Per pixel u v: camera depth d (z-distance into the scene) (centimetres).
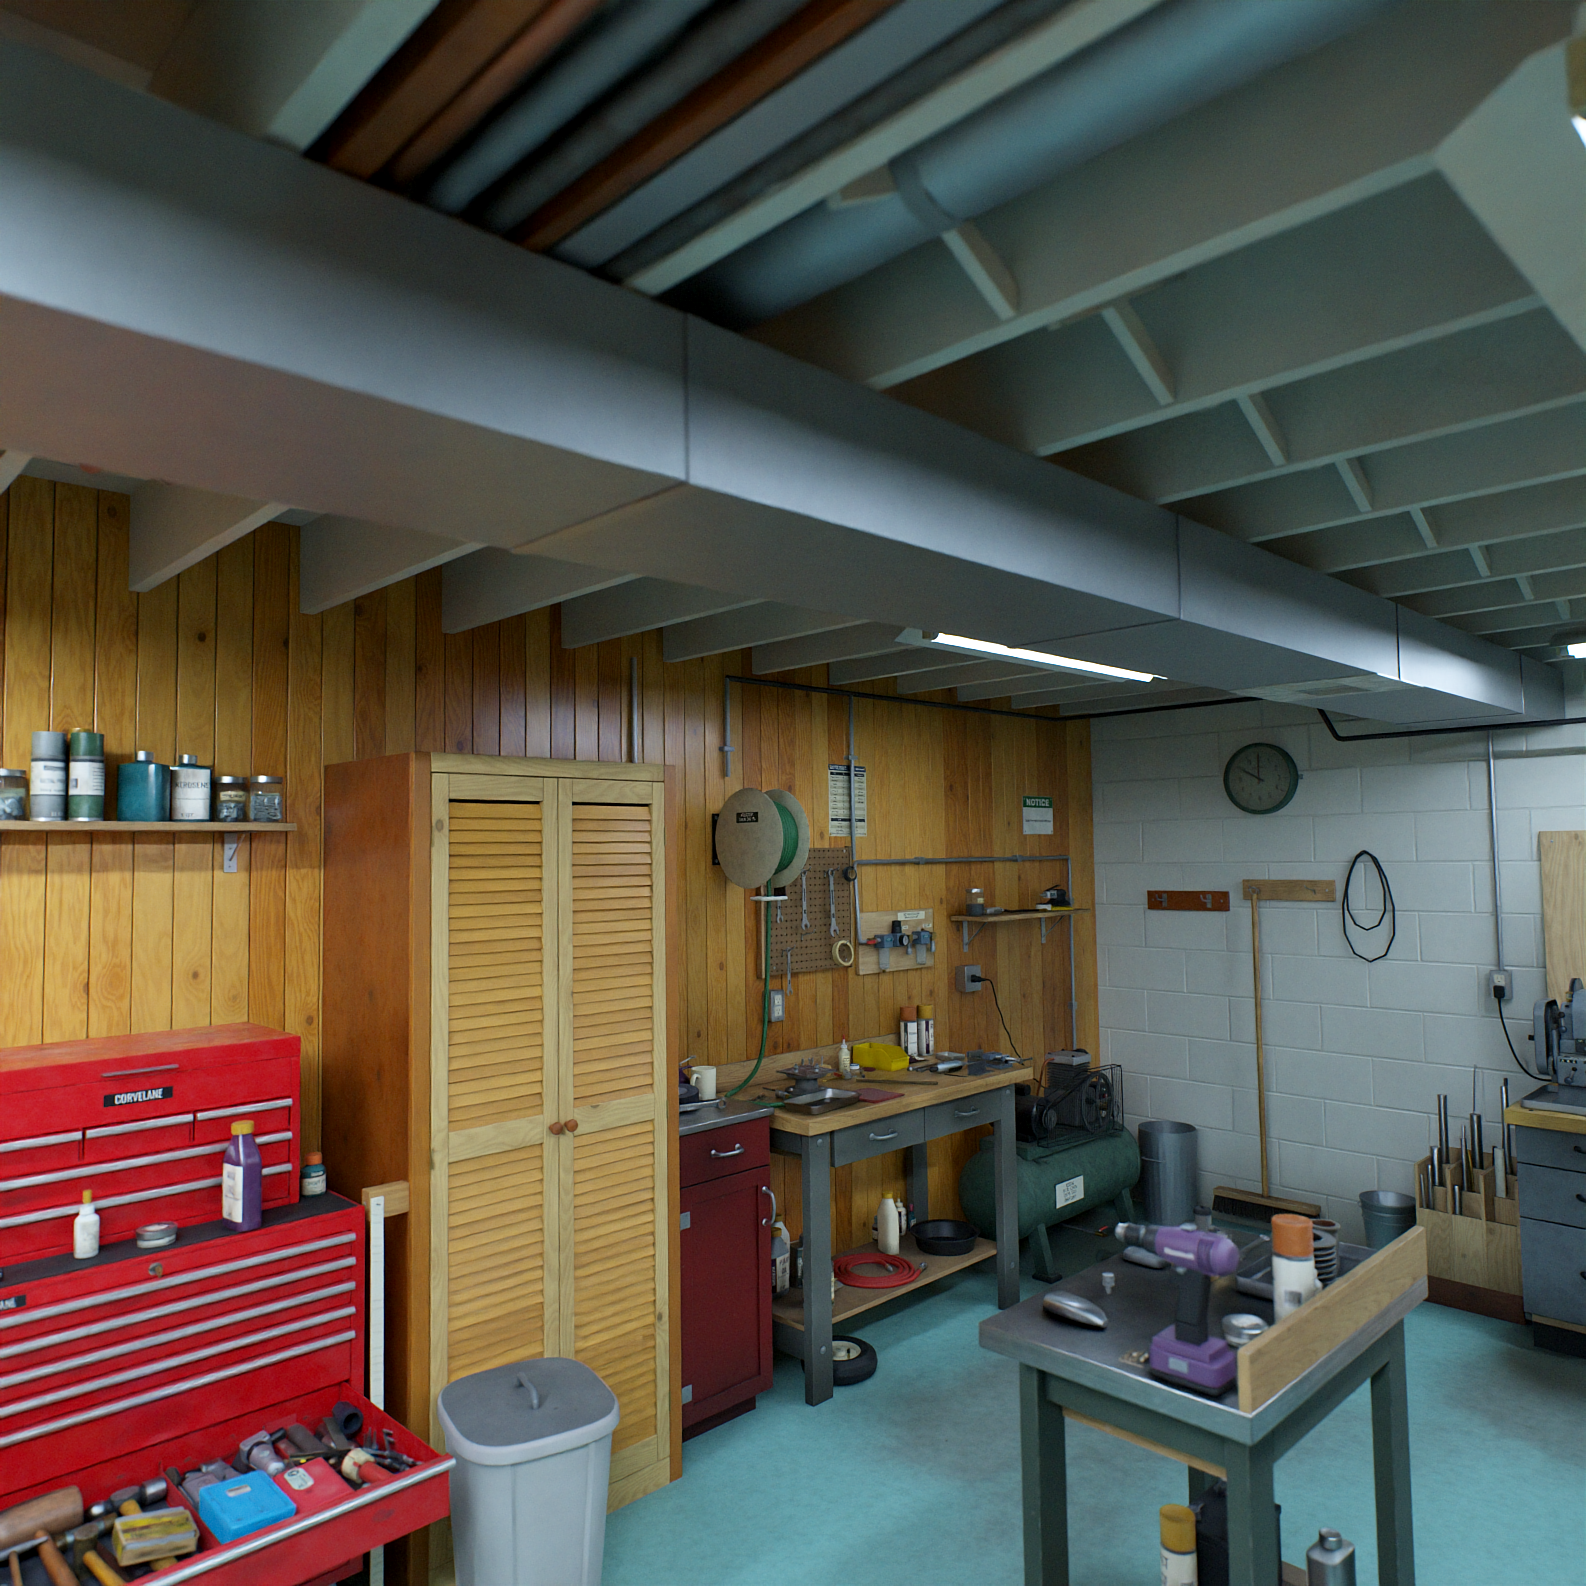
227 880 288.4
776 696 425.7
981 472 177.8
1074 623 224.8
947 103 100.8
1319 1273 214.6
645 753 382.0
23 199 89.9
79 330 95.2
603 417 127.9
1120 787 565.5
